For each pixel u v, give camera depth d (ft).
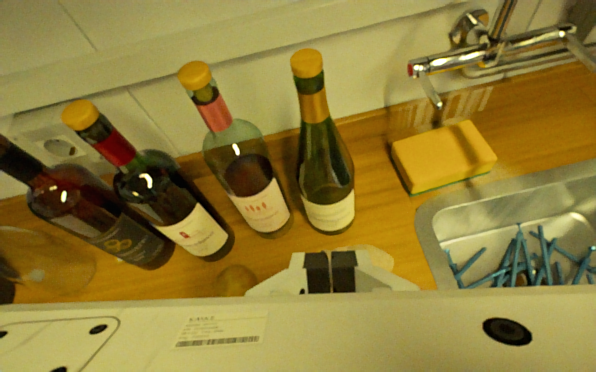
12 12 1.120
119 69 1.294
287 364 0.189
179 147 1.834
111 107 1.523
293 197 1.860
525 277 1.950
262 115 1.745
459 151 1.688
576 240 2.025
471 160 1.652
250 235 1.777
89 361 0.203
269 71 1.518
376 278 0.333
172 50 1.269
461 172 1.656
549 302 0.227
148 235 1.566
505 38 1.322
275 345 0.205
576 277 1.820
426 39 1.531
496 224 2.057
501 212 1.889
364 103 1.813
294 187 1.893
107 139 0.980
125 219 1.411
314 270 0.374
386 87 1.742
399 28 1.455
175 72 1.352
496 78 1.842
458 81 1.805
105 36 1.246
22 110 1.368
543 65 1.824
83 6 1.145
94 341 0.223
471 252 2.077
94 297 1.723
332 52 1.495
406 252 1.612
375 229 1.694
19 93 1.301
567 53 1.654
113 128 0.997
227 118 1.073
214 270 1.705
